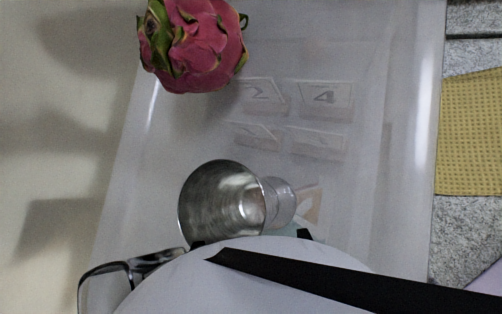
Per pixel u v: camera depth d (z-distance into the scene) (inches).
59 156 8.87
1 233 7.64
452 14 12.95
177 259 2.19
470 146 11.24
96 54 9.56
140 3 11.07
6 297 8.01
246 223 6.04
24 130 7.79
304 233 3.31
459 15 12.83
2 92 7.16
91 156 10.00
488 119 11.19
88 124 9.68
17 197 7.88
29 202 8.21
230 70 6.78
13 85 7.37
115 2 9.96
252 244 2.08
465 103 11.62
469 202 11.23
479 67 12.08
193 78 5.99
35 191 8.33
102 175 10.60
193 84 6.25
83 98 9.35
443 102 11.92
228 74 6.73
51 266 9.19
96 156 10.20
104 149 10.50
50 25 8.01
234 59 6.70
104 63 9.92
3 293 7.92
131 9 10.69
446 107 11.85
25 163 7.94
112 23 9.97
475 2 12.67
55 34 8.18
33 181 8.23
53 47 8.18
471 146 11.23
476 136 11.23
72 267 9.96
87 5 8.97
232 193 6.01
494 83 11.35
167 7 5.59
